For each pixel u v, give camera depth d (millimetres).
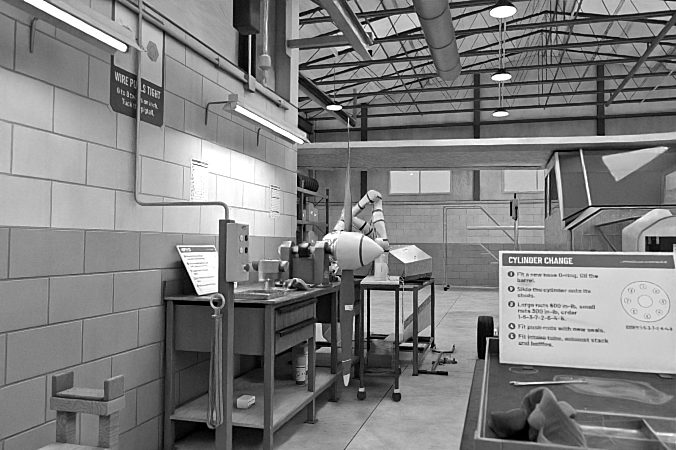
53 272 2354
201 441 3249
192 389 3424
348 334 3850
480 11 12006
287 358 4655
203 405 3287
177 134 3270
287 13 4960
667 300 1362
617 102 14380
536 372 1321
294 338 3254
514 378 1260
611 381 1239
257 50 4366
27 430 2222
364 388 4163
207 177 3605
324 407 3944
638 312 1364
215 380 2572
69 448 1586
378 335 6418
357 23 4405
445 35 8265
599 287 1418
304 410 3870
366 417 3723
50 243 2339
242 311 3024
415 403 4061
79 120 2503
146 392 2975
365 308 10069
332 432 3422
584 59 15211
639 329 1344
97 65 2616
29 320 2233
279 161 4801
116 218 2744
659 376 1285
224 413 2651
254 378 3955
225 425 2647
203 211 3557
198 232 3497
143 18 2956
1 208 2108
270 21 4999
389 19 11430
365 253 3745
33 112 2254
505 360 1382
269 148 4591
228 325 2666
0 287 2103
